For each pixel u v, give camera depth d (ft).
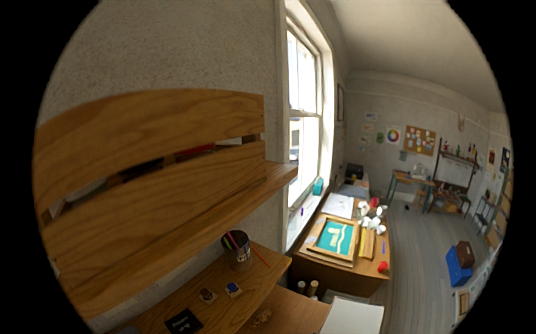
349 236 3.510
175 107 0.322
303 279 3.474
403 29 2.085
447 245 3.659
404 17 1.452
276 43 1.548
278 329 1.437
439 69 2.946
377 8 1.746
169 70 0.679
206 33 0.781
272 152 1.956
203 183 0.452
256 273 1.190
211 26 0.783
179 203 0.382
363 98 9.047
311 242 3.364
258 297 0.948
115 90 0.417
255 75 1.396
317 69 4.734
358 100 9.313
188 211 0.412
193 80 0.858
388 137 8.872
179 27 0.580
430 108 6.050
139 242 0.265
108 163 0.192
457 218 4.918
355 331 0.891
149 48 0.490
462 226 3.940
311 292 2.826
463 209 5.036
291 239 3.295
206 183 0.462
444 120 5.472
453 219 5.100
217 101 0.437
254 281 1.104
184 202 0.397
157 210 0.320
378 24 2.561
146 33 0.411
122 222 0.226
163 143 0.316
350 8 2.275
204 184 0.456
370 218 4.169
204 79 0.932
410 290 2.861
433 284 2.342
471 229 2.993
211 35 0.825
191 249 0.382
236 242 1.344
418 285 2.838
